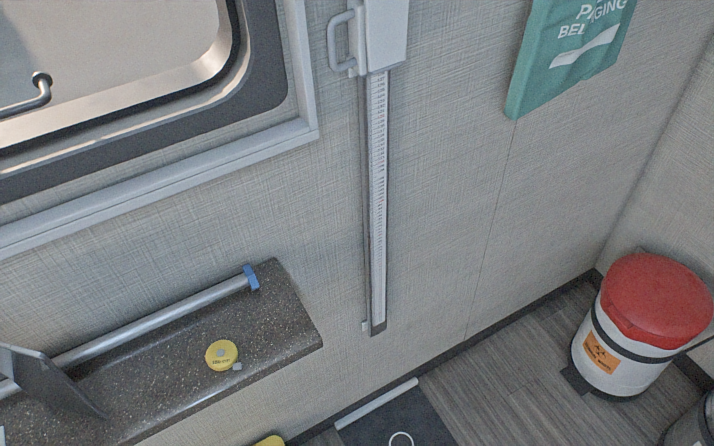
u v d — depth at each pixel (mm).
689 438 1498
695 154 1479
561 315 2005
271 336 900
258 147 765
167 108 715
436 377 1856
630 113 1364
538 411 1771
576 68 1004
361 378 1615
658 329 1448
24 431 805
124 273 850
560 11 847
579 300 2046
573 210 1588
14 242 667
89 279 822
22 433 803
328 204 995
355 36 728
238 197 867
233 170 767
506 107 993
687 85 1420
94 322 888
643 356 1546
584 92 1188
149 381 853
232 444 1464
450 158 1095
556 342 1933
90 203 696
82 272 806
